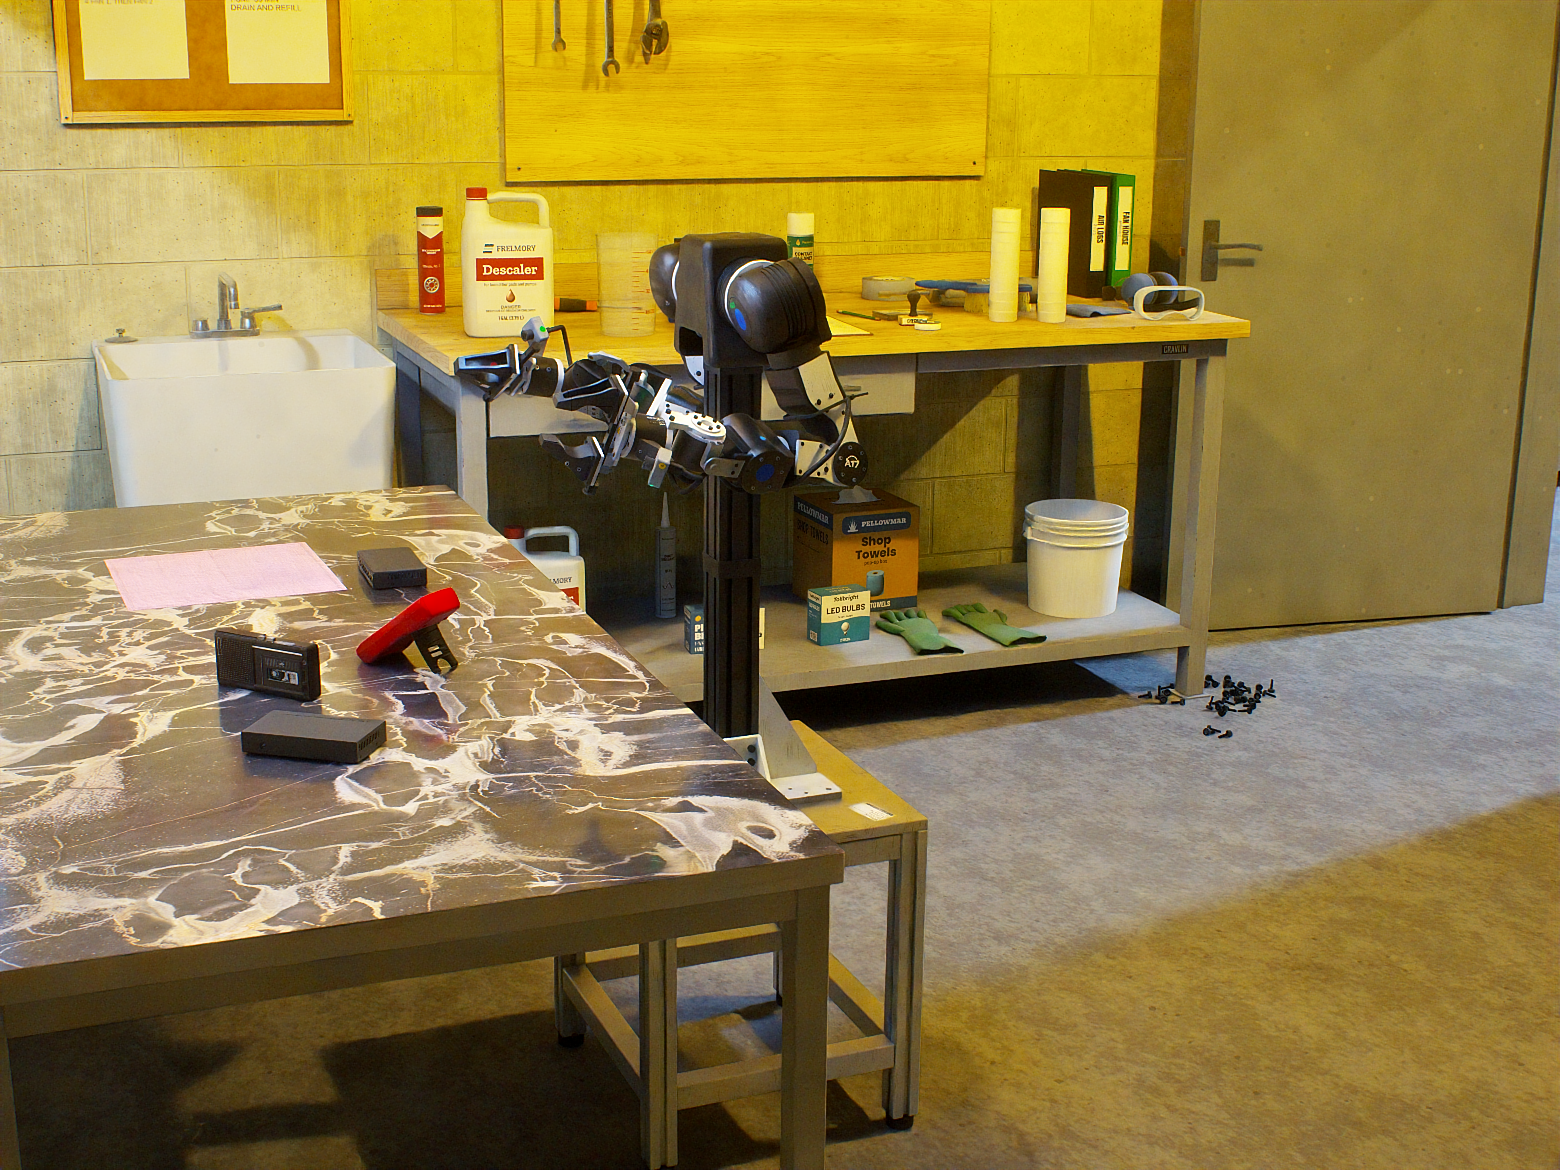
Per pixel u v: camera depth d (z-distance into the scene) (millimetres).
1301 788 4189
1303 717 4636
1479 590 5480
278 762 2146
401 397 4555
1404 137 5077
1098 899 3632
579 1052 3059
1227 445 5173
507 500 4783
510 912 1812
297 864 1881
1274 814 4044
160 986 1718
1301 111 4988
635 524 4919
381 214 4508
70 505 4415
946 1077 2997
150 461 3878
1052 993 3268
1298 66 4955
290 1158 2753
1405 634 5308
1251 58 4919
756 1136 2828
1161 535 5492
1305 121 4998
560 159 4605
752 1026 3147
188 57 4262
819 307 2511
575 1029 3073
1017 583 5110
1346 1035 3133
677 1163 2715
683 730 2263
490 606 2750
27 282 4268
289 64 4341
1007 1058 3055
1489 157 5152
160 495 3905
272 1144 2787
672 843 1943
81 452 4396
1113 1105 2920
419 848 1922
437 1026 3133
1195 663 4750
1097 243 4854
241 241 4411
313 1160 2749
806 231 4741
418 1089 2942
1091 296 4884
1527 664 5057
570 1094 2935
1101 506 4935
